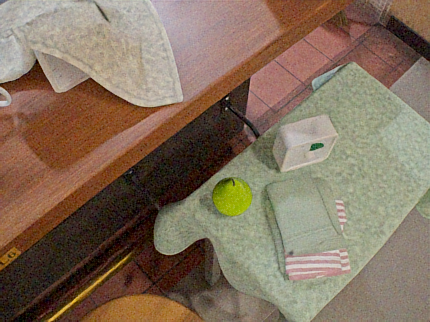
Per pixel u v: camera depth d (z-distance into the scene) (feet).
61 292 4.690
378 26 6.600
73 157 1.943
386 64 6.245
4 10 2.365
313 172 2.695
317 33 6.486
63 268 4.642
